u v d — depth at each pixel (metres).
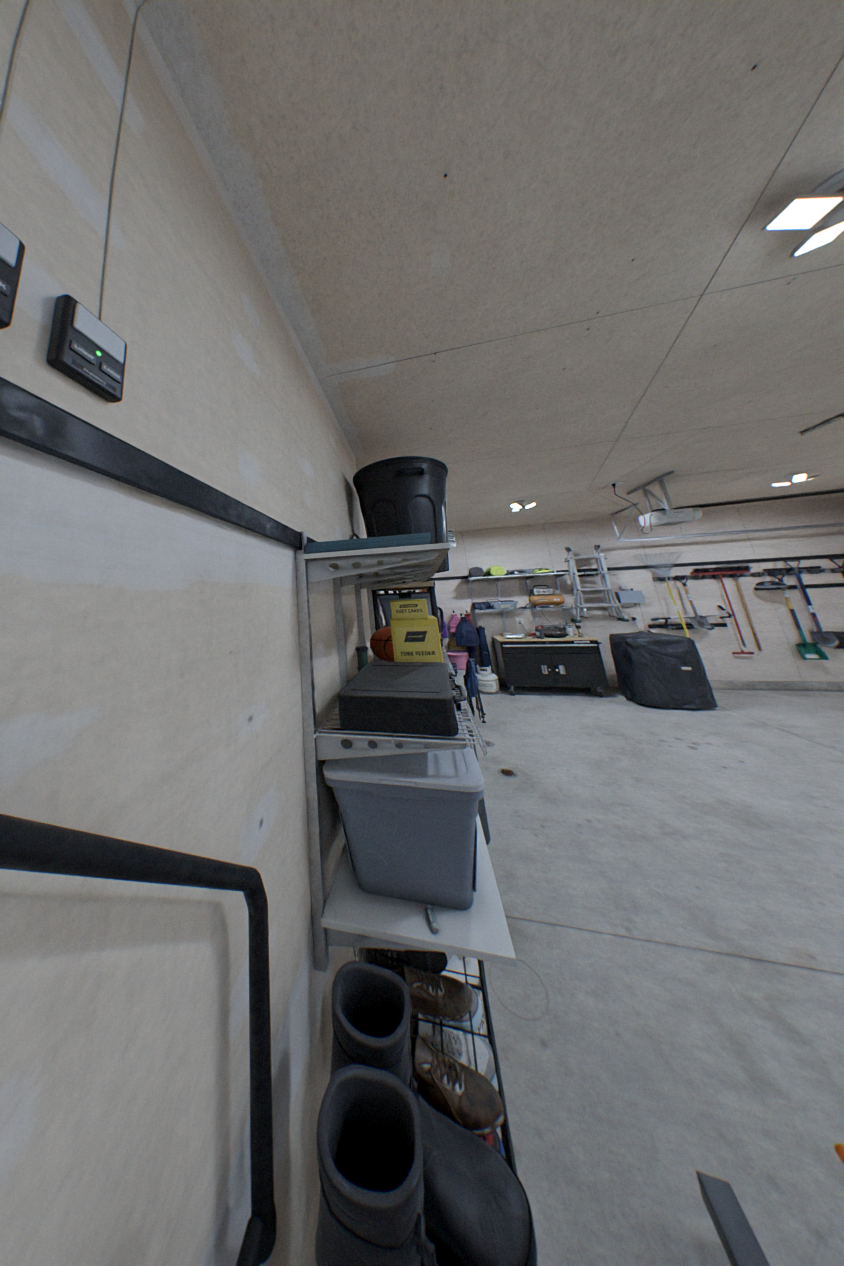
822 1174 0.718
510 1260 0.413
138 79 0.522
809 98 0.683
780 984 1.059
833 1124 0.783
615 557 4.574
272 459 0.854
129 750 0.358
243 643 0.607
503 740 2.890
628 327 1.265
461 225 0.888
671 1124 0.794
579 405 1.788
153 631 0.410
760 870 1.478
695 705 3.344
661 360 1.459
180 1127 0.359
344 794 0.775
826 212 0.829
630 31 0.590
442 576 5.107
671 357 1.443
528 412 1.835
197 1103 0.384
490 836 1.759
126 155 0.473
